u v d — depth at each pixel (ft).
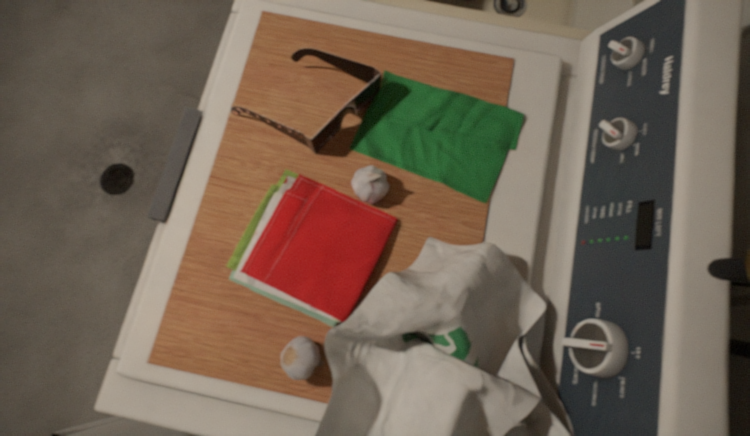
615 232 1.951
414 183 2.251
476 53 2.427
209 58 5.907
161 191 2.233
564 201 2.284
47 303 5.150
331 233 2.130
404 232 2.189
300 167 2.269
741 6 1.950
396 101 2.350
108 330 5.080
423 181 2.253
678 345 1.611
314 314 2.068
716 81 1.860
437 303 1.809
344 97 2.364
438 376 1.789
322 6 2.593
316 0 2.603
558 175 2.352
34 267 5.248
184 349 2.057
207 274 2.139
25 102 5.749
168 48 5.940
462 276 1.909
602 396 1.784
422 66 2.408
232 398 2.019
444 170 2.244
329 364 1.869
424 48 2.434
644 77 2.061
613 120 2.063
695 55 1.891
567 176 2.318
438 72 2.400
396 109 2.340
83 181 5.499
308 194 2.204
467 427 1.787
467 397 1.719
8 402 4.903
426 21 2.572
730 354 2.036
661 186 1.829
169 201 2.221
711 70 1.872
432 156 2.282
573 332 1.887
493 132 2.309
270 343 2.064
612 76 2.230
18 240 5.323
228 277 2.136
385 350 2.045
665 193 1.805
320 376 2.030
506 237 2.194
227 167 2.268
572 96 2.460
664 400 1.586
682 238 1.707
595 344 1.735
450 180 2.240
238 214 2.210
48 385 4.941
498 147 2.294
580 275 2.042
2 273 5.231
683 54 1.926
